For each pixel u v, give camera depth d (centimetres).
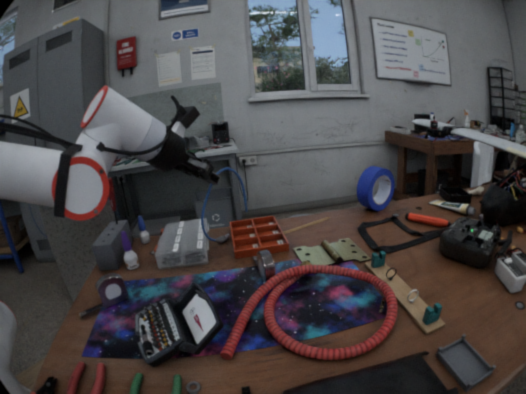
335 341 34.8
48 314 132.7
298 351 32.6
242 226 73.5
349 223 70.5
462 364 25.1
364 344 31.5
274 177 267.4
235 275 52.6
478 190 77.4
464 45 258.2
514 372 20.2
